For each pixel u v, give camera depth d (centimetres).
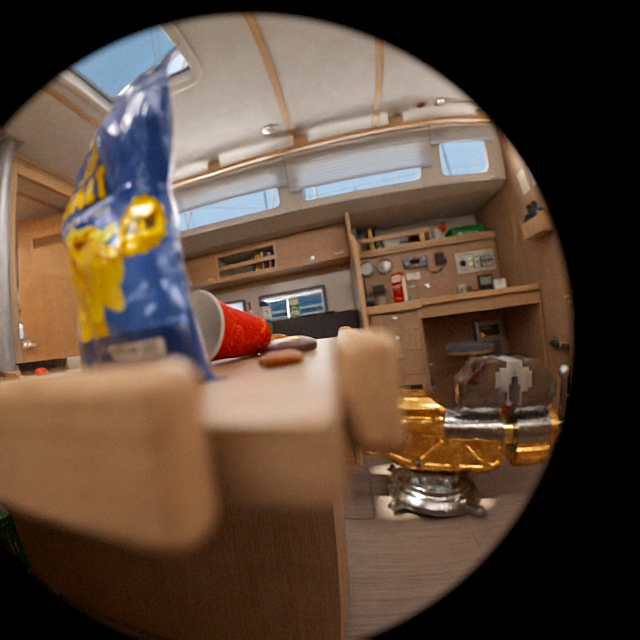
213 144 166.0
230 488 7.2
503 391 89.2
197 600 54.1
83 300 18.4
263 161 190.5
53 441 6.4
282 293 258.3
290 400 8.7
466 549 72.7
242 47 101.8
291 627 47.7
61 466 6.4
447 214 218.4
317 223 215.5
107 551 61.6
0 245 119.5
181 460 5.7
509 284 186.3
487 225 202.4
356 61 111.6
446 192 179.5
